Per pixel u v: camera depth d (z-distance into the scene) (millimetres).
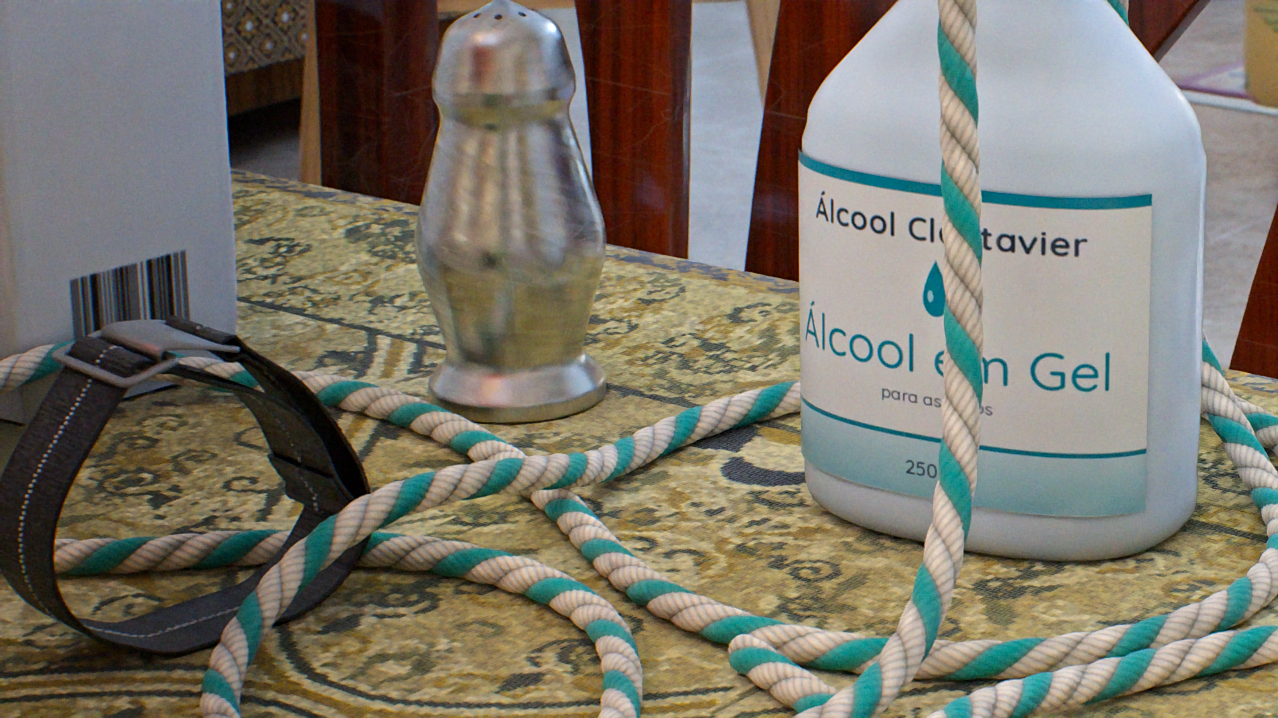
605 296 776
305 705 559
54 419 563
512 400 698
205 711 542
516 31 684
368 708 558
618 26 1089
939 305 613
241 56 3971
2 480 564
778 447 686
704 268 794
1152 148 603
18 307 686
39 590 560
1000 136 601
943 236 573
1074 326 607
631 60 1084
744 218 3791
